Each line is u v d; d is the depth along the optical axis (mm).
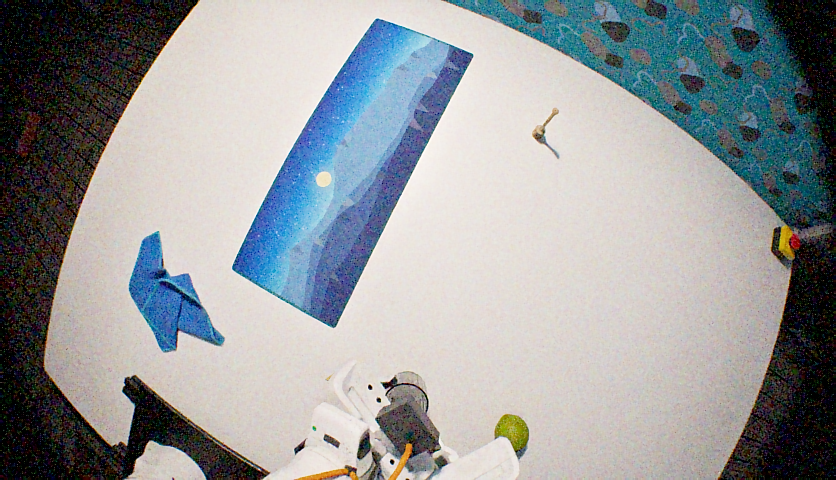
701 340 622
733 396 599
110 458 1381
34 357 1448
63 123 1668
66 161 1628
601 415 606
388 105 684
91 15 1740
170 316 612
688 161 675
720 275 640
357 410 434
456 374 621
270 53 705
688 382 609
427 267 646
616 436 598
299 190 662
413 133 676
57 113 1682
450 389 617
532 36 705
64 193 1599
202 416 604
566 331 630
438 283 642
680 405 603
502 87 692
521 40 708
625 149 676
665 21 462
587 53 663
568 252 649
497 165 670
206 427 601
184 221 656
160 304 620
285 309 635
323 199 660
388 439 408
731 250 648
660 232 654
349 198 660
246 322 631
